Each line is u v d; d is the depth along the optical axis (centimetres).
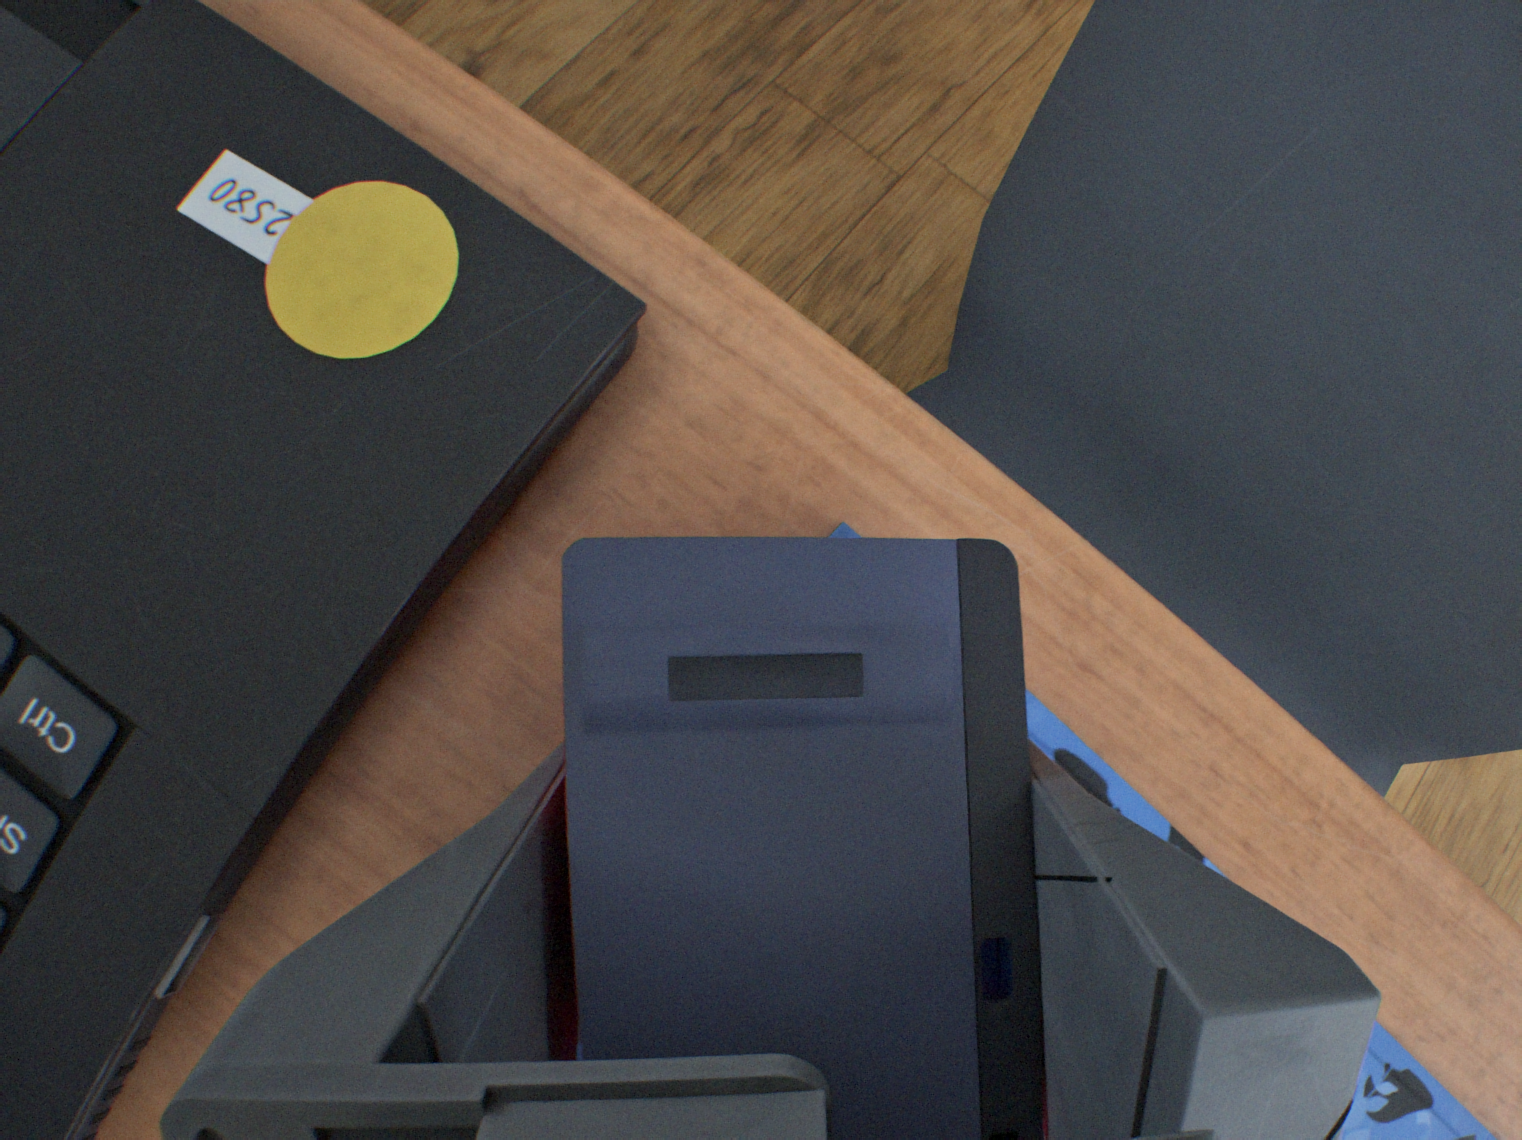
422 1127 7.9
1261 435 40.6
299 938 15.0
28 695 12.7
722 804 13.3
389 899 10.6
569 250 15.0
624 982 12.9
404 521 14.3
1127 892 11.4
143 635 13.2
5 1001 12.5
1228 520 45.1
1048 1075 14.3
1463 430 35.4
